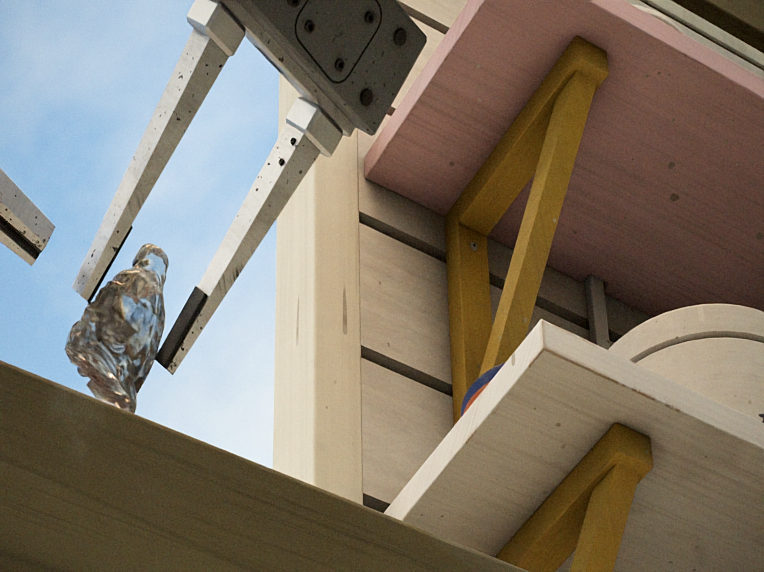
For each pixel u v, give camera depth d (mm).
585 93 1526
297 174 816
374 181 1633
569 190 1645
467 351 1563
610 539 1321
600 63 1525
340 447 1463
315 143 815
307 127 811
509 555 1407
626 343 1468
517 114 1584
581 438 1334
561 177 1525
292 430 1496
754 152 1619
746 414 1397
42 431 486
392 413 1513
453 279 1614
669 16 2037
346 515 530
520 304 1522
